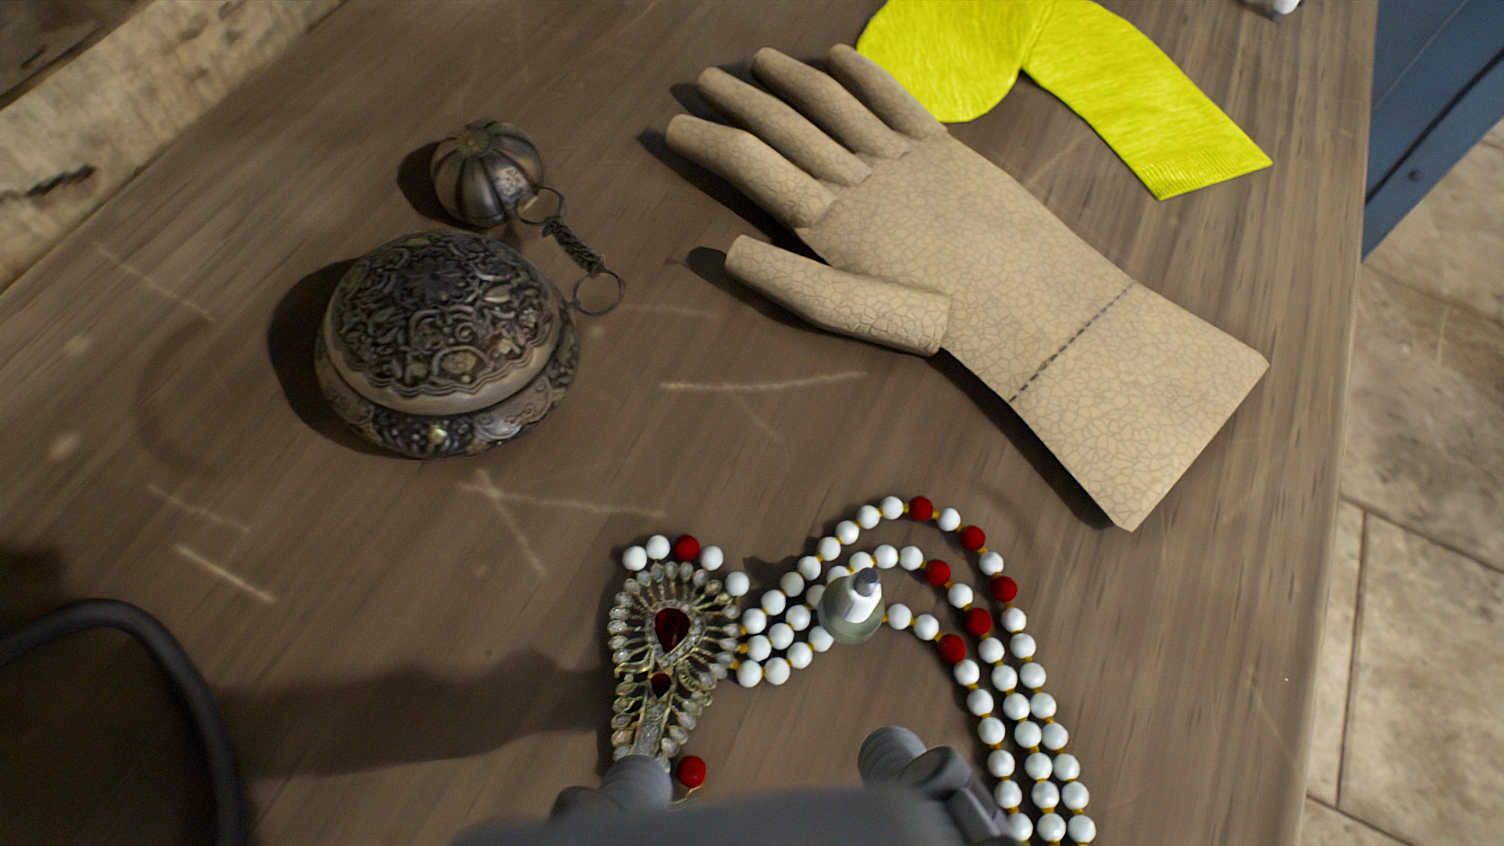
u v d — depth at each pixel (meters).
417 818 0.265
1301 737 0.307
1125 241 0.421
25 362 0.326
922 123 0.416
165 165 0.381
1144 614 0.325
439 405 0.288
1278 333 0.403
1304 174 0.463
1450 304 1.714
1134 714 0.305
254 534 0.303
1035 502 0.344
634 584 0.302
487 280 0.296
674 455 0.336
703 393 0.352
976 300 0.366
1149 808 0.290
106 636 0.280
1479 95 0.658
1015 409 0.351
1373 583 1.369
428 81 0.424
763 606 0.305
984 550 0.324
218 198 0.375
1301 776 0.300
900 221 0.381
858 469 0.342
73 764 0.261
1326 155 0.473
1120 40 0.499
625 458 0.333
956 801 0.168
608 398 0.346
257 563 0.298
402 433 0.295
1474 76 0.653
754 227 0.400
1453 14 0.629
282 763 0.268
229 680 0.278
